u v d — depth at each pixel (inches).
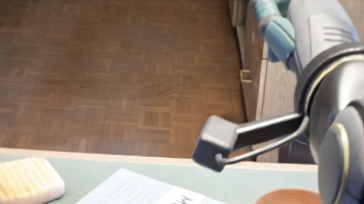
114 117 117.65
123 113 119.05
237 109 122.65
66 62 135.83
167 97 125.15
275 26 19.03
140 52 141.91
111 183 41.78
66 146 108.65
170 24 156.43
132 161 46.23
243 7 144.94
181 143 111.46
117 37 148.18
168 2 169.21
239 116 120.43
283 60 18.71
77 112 118.45
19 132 111.49
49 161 45.63
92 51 141.09
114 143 110.29
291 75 98.97
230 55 143.14
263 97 100.71
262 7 19.93
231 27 156.96
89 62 136.38
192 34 151.94
